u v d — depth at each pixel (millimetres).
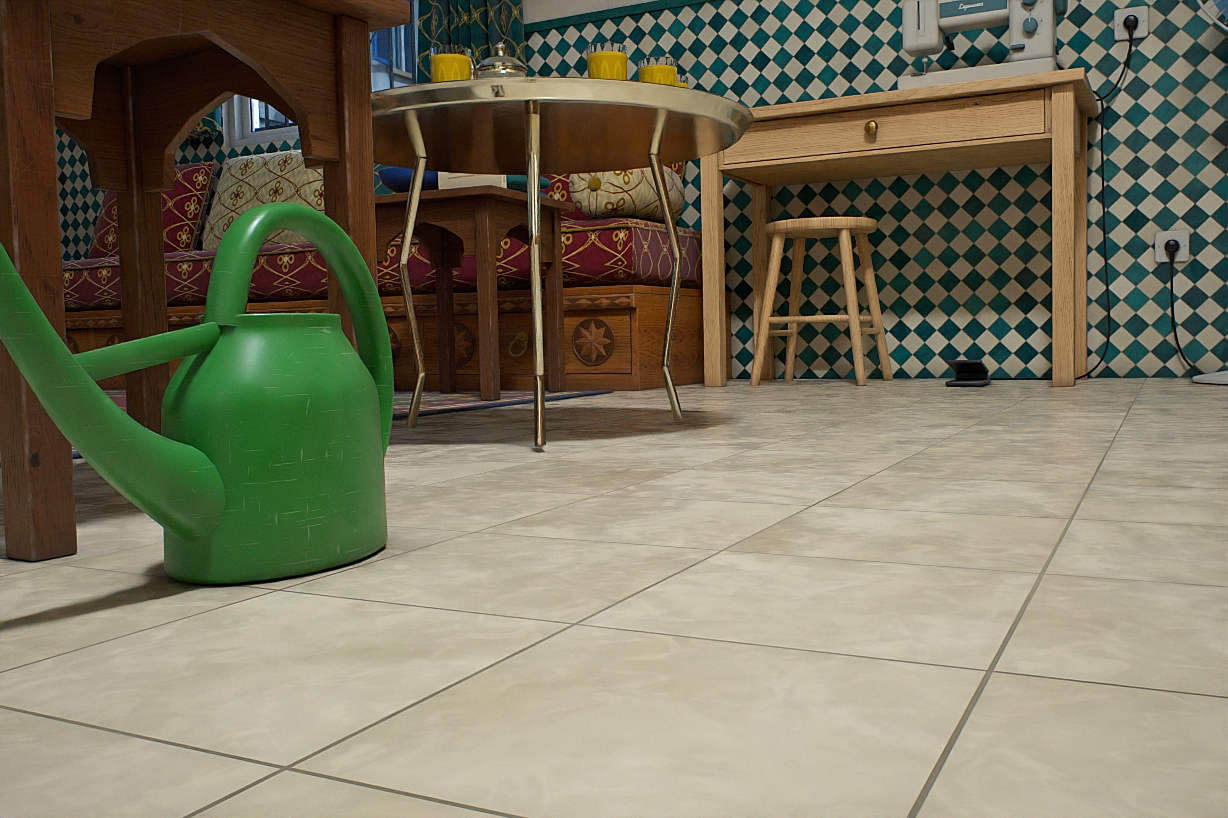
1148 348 2937
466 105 1324
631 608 576
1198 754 362
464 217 2474
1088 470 1080
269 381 660
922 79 2853
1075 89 2606
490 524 848
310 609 590
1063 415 1756
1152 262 2919
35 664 498
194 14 852
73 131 1093
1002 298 3100
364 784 354
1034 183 3042
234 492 647
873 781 347
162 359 626
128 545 794
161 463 606
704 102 1402
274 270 3432
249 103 4453
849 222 2896
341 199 989
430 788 350
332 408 689
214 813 334
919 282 3203
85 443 573
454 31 3754
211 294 674
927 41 2875
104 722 418
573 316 2965
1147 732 382
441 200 2495
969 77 2799
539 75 3743
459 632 536
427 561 711
